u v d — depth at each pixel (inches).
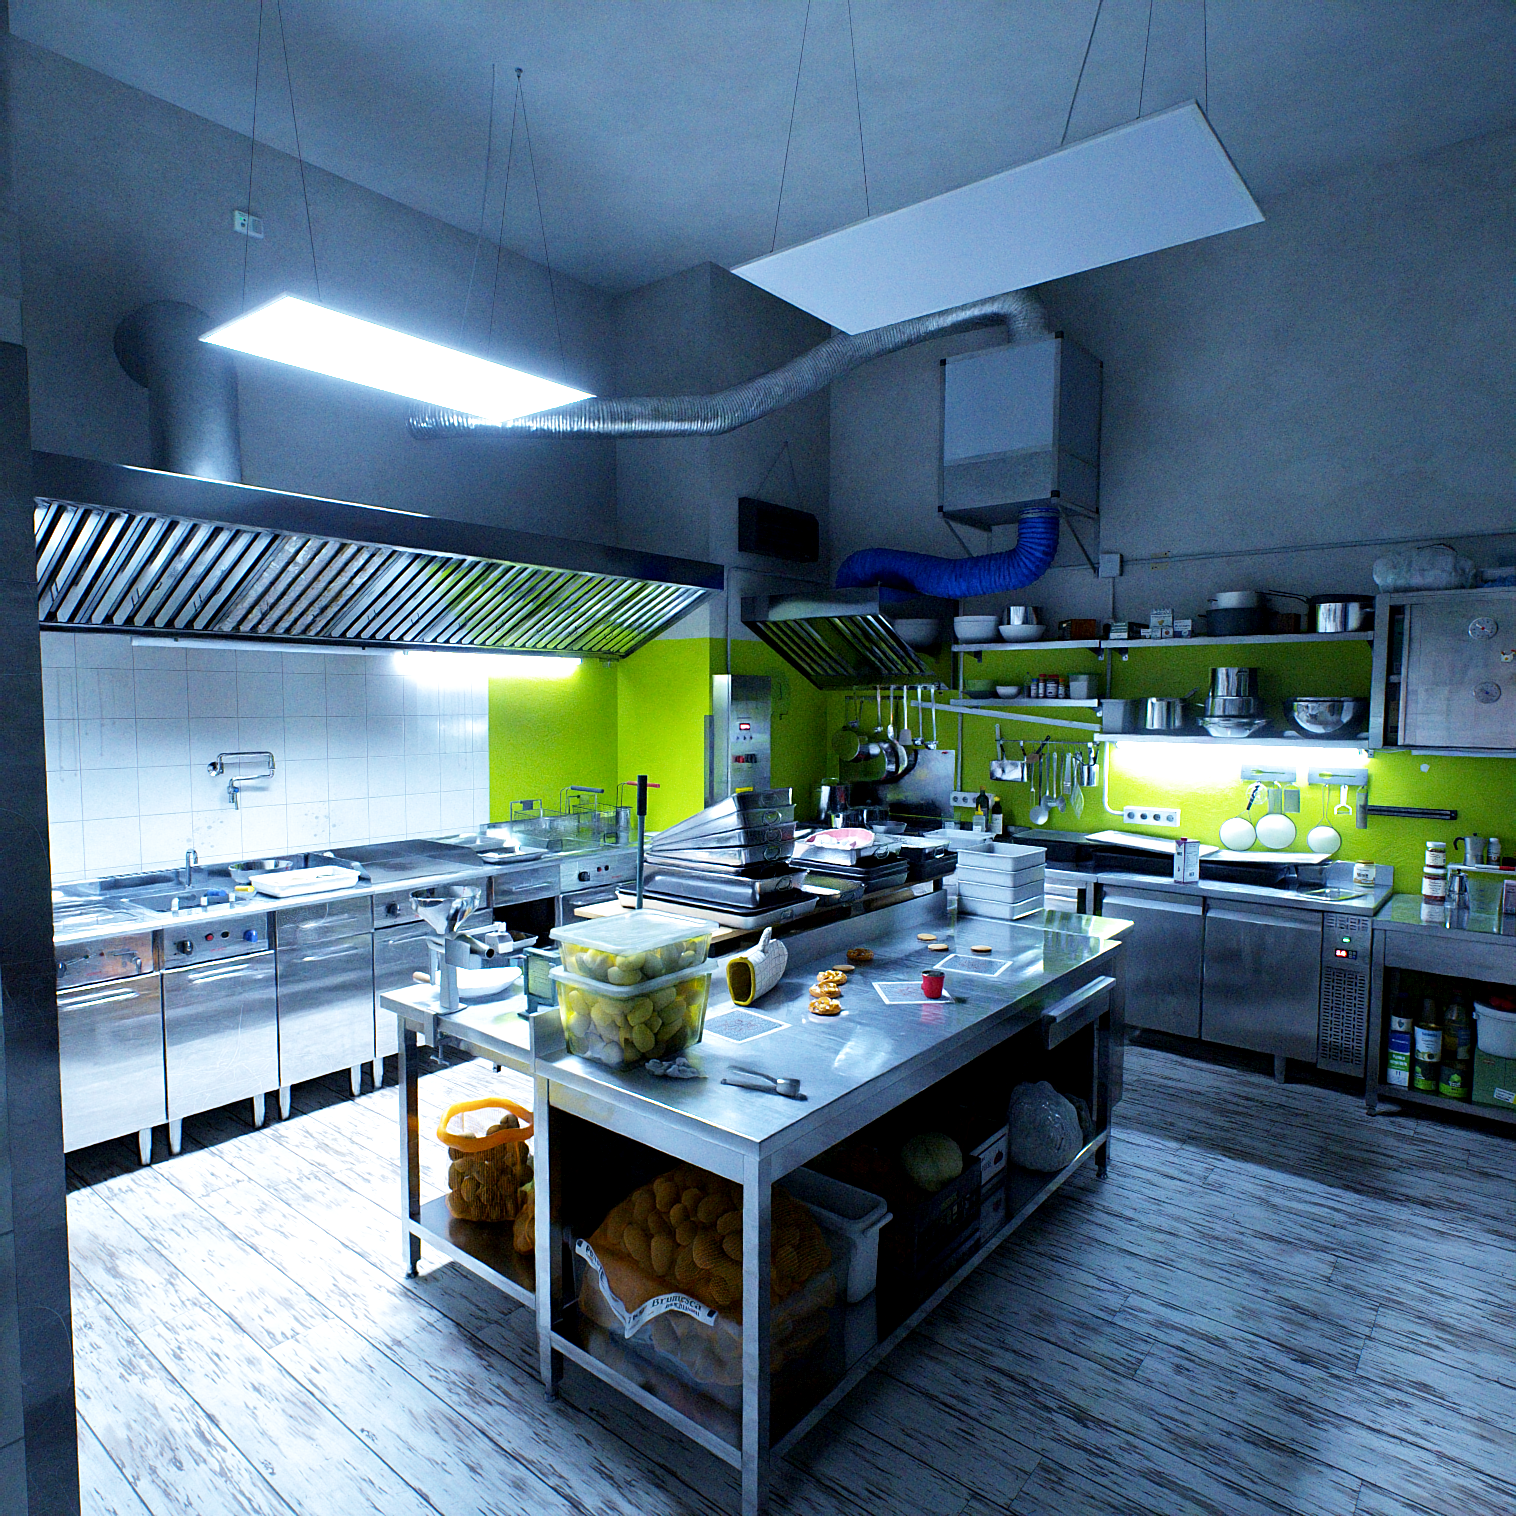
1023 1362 98.09
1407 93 151.99
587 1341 89.62
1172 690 198.84
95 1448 86.30
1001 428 194.68
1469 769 168.47
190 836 163.46
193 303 159.88
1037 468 190.42
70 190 146.14
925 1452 86.29
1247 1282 111.79
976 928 141.52
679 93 152.87
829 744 253.49
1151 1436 88.30
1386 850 176.80
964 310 204.00
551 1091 89.46
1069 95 152.90
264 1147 144.13
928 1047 92.94
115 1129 132.92
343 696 182.95
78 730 150.29
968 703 214.92
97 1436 87.70
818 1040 94.68
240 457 166.70
